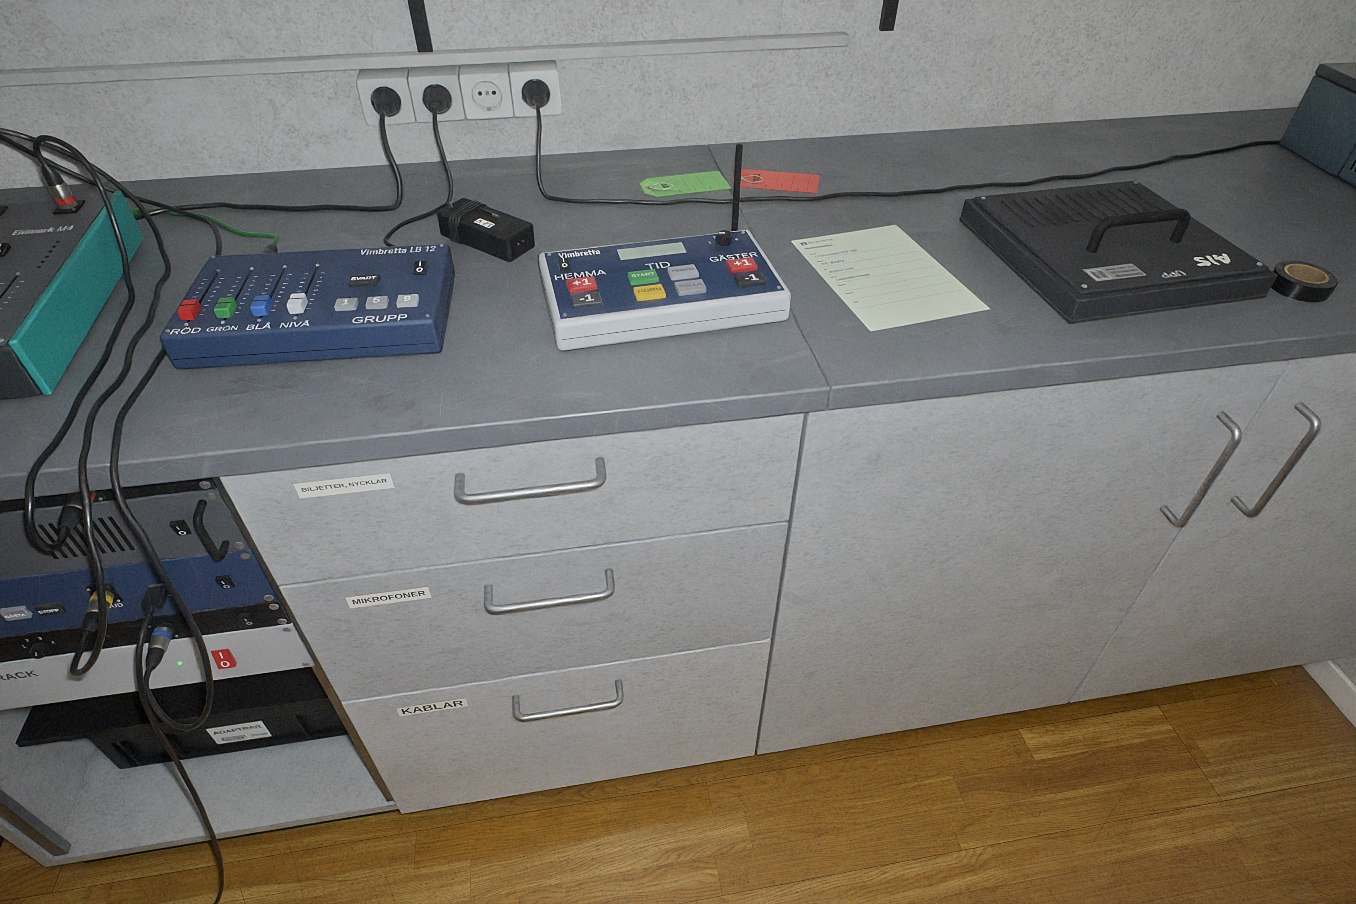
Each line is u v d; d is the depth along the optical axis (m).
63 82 1.005
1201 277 0.867
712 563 0.960
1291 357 0.861
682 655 1.084
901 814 1.365
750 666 1.133
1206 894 1.274
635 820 1.355
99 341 0.826
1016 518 1.005
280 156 1.130
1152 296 0.859
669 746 1.251
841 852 1.318
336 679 0.986
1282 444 0.997
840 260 0.958
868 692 1.245
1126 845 1.329
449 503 0.819
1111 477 0.982
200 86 1.054
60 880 1.280
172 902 1.257
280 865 1.299
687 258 0.881
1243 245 0.992
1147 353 0.821
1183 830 1.348
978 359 0.811
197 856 1.308
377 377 0.784
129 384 0.773
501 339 0.833
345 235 0.999
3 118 1.040
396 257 0.868
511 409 0.749
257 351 0.778
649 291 0.820
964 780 1.409
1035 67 1.232
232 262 0.858
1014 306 0.885
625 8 1.079
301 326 0.769
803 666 1.158
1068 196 1.007
